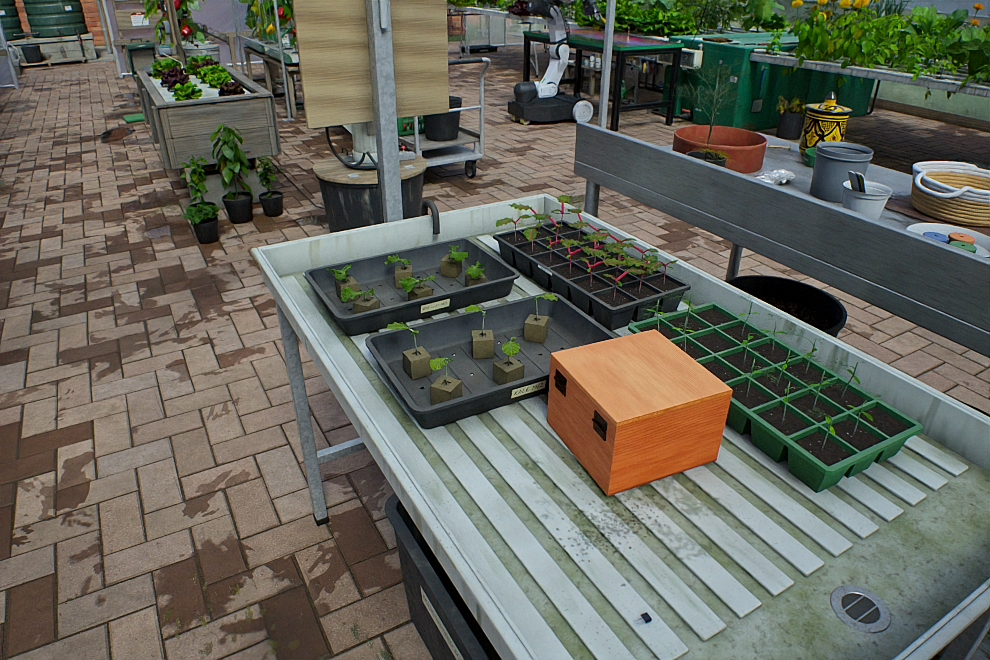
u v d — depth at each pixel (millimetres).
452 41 12007
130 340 2585
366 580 1593
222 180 3682
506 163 4815
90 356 2479
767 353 1064
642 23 6309
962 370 2421
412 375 1068
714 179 1351
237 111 3664
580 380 863
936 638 589
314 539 1704
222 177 3667
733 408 949
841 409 920
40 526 1723
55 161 4946
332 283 1360
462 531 794
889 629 675
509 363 1057
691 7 7175
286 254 1426
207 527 1735
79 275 3127
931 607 698
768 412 925
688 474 883
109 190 4291
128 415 2165
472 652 1058
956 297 983
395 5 1382
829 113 1703
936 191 1347
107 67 9529
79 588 1553
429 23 1435
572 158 4945
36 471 1914
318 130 5743
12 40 9797
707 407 842
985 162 5060
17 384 2313
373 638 1458
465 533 791
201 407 2207
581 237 1499
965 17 4641
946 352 2529
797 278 3116
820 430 884
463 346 1168
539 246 1451
